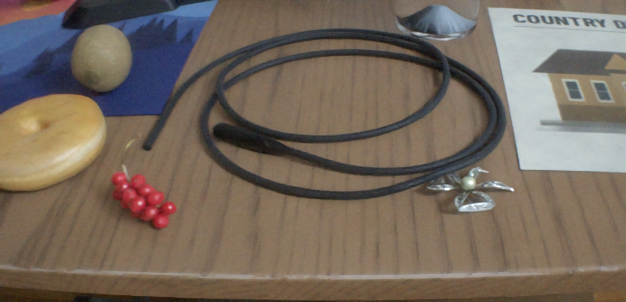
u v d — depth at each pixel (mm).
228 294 303
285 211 327
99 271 301
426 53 441
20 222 331
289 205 330
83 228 325
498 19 483
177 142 380
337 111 394
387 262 295
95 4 515
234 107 405
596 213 309
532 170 339
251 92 418
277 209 328
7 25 547
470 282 288
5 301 1218
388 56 440
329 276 291
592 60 427
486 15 490
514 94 397
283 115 394
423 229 310
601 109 379
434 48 431
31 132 372
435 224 312
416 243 303
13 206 342
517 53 439
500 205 319
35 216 334
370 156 357
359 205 327
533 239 299
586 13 488
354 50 444
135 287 305
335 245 305
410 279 288
